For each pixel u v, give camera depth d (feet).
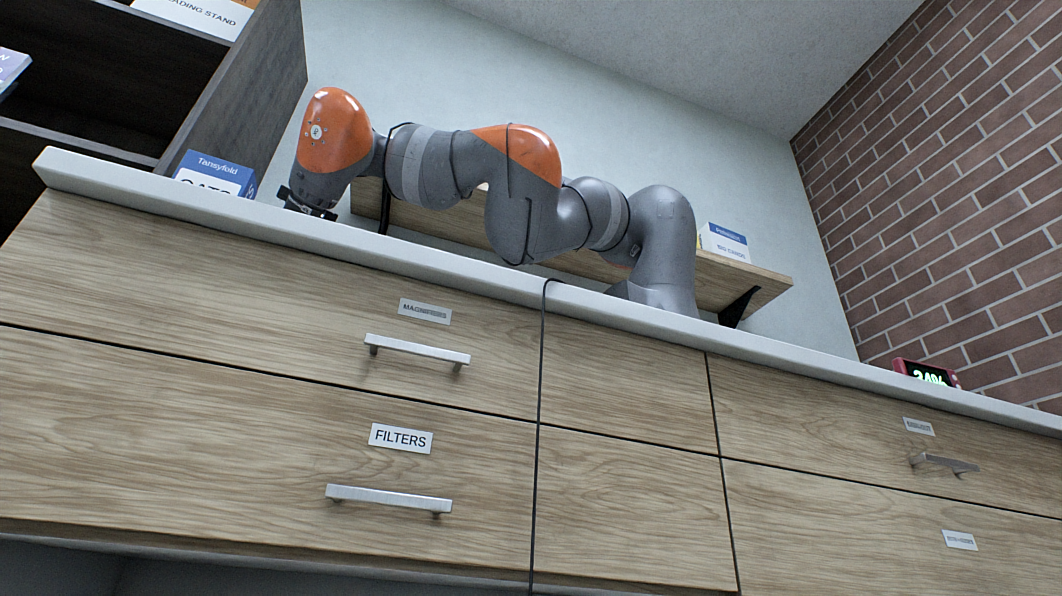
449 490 1.674
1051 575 2.468
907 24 6.042
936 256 5.142
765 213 6.542
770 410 2.345
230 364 1.627
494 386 1.913
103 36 3.273
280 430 1.583
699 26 6.316
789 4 6.015
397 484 1.626
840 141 6.708
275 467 1.529
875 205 5.976
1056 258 4.162
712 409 2.249
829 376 2.536
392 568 1.564
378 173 3.167
